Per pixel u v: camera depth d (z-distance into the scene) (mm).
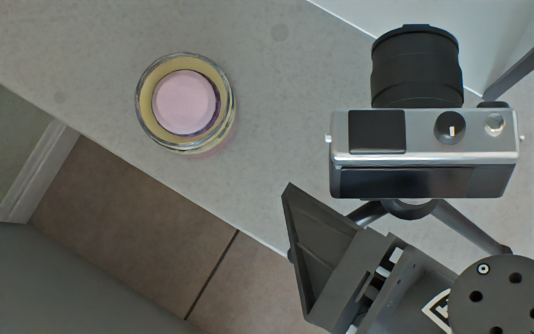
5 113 1260
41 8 841
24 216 1539
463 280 561
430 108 643
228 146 828
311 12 834
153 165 829
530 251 815
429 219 819
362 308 653
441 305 632
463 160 631
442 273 673
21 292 1034
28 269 1186
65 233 1570
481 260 565
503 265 560
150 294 1559
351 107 827
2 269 1093
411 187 664
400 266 625
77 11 840
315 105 828
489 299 551
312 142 826
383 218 820
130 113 832
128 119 832
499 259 562
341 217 658
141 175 1573
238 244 1561
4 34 840
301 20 834
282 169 825
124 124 832
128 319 1258
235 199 825
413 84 653
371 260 636
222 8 836
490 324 544
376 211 736
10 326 867
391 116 632
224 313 1554
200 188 826
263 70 832
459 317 550
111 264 1564
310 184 824
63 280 1255
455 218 747
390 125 629
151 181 1572
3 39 840
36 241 1443
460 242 817
